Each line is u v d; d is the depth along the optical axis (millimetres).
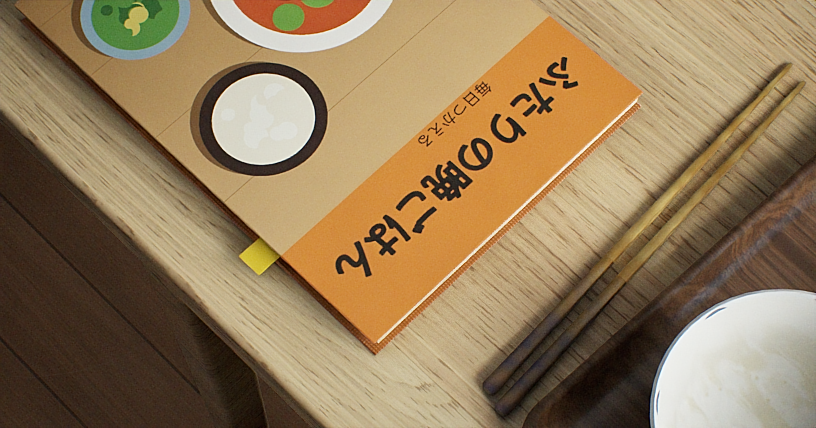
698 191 838
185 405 1547
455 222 822
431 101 850
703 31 881
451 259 814
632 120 861
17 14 898
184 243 840
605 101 847
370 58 862
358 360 812
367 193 830
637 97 848
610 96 848
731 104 863
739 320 755
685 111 862
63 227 1625
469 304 822
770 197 821
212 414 1369
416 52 862
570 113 845
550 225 838
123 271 1604
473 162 835
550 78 854
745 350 770
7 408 1551
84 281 1601
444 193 829
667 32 881
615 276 825
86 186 855
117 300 1592
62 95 877
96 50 869
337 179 834
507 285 825
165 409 1546
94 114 872
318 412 802
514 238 835
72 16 878
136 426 1540
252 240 839
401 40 865
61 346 1574
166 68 863
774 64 871
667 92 867
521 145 838
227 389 1280
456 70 857
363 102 851
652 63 874
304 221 825
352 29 869
